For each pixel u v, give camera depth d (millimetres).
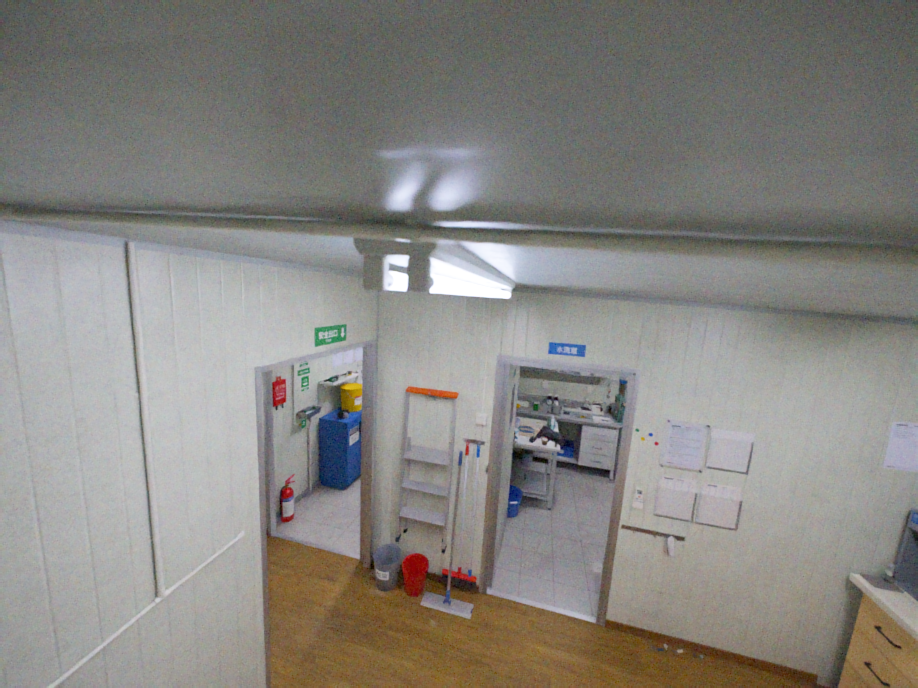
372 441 2786
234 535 1535
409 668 2190
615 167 183
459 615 2568
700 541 2307
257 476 1634
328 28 102
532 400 5373
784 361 2049
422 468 2761
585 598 2787
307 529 3388
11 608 875
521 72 113
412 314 2603
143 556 1171
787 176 175
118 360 1050
